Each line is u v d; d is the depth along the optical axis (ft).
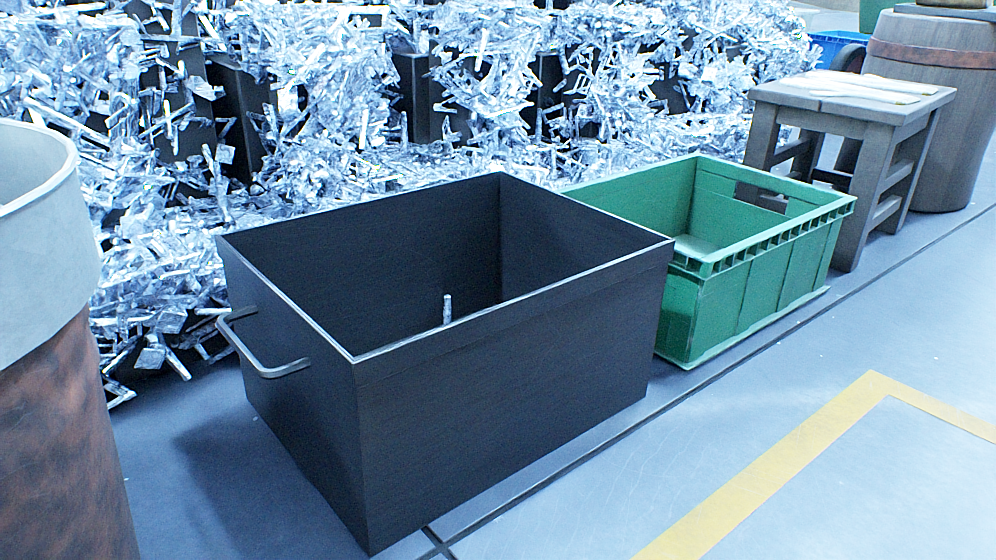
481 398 2.053
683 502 2.237
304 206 3.426
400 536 2.052
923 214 4.784
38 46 2.407
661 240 2.453
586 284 2.166
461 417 2.025
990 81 4.387
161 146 3.499
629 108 4.605
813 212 3.175
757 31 5.640
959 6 4.382
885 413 2.702
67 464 1.490
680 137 4.505
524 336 2.074
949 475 2.390
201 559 1.978
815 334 3.243
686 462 2.411
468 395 2.007
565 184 4.415
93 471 1.601
